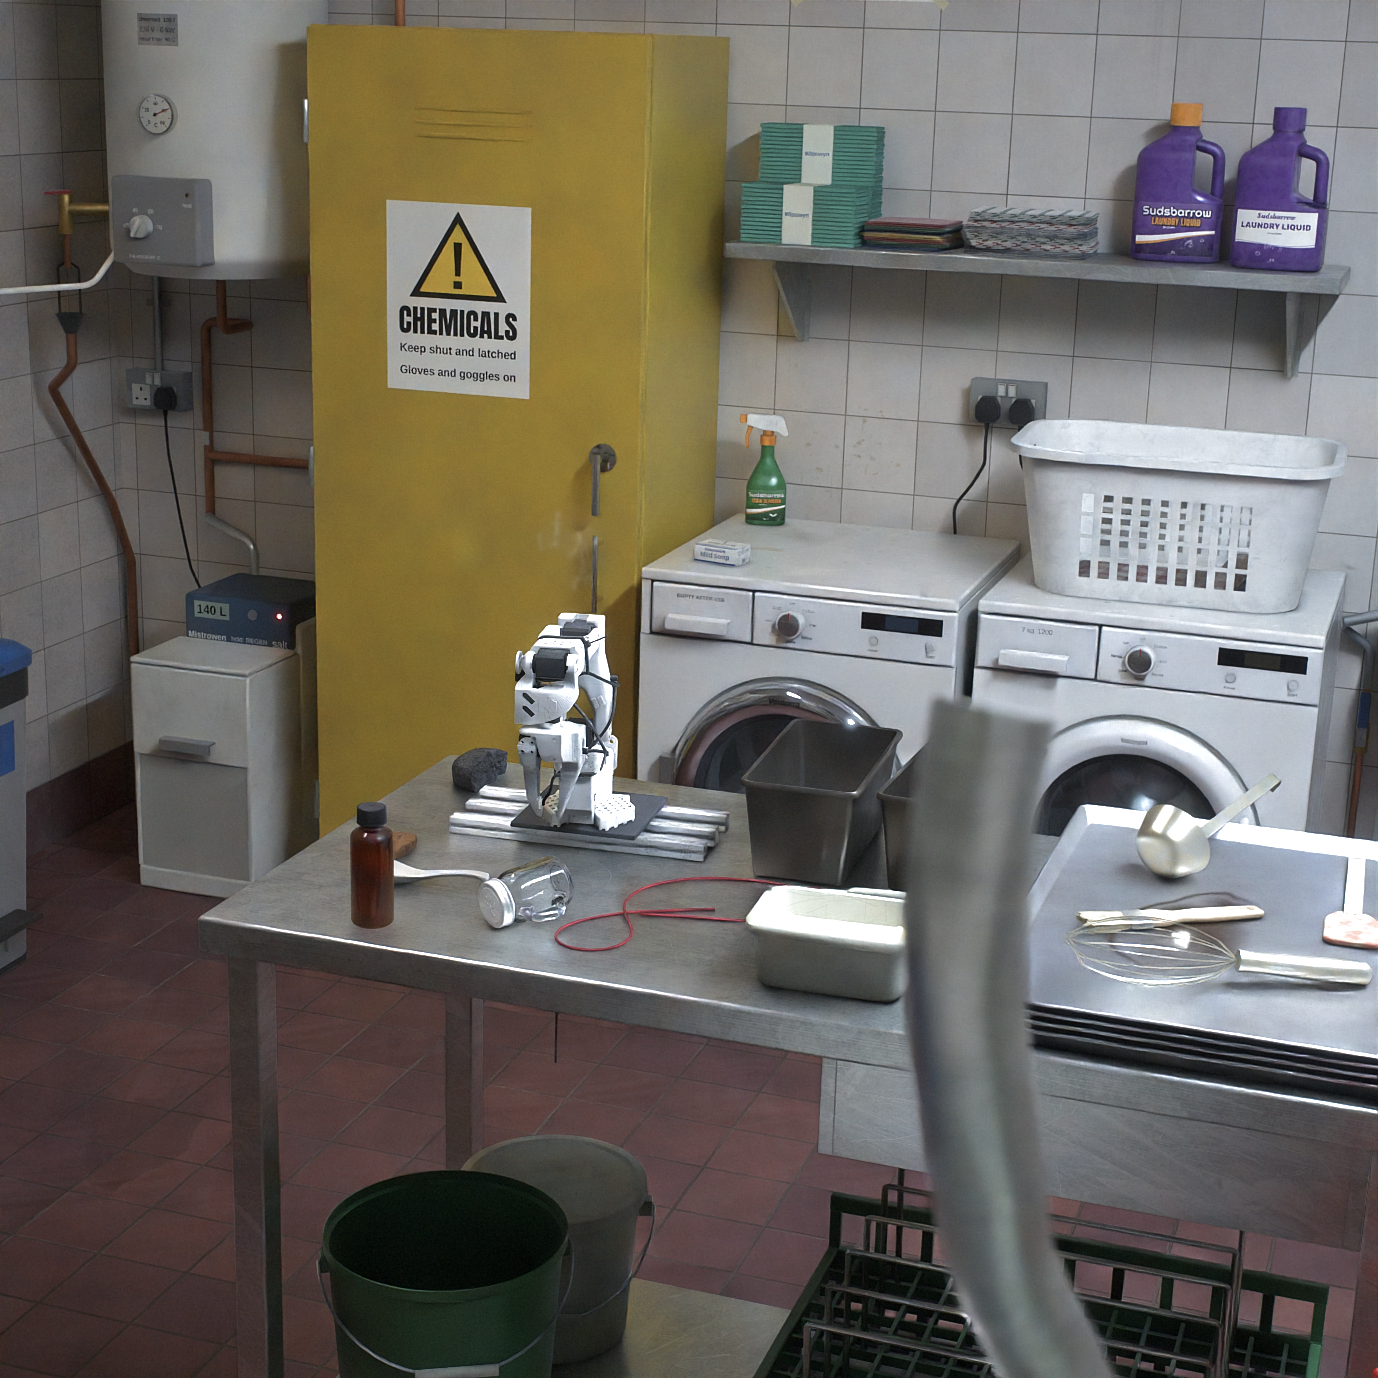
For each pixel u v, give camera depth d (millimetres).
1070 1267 2755
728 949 2331
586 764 2552
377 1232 2691
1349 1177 2101
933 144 4487
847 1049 2168
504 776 2855
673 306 4425
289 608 4887
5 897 4418
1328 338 4336
